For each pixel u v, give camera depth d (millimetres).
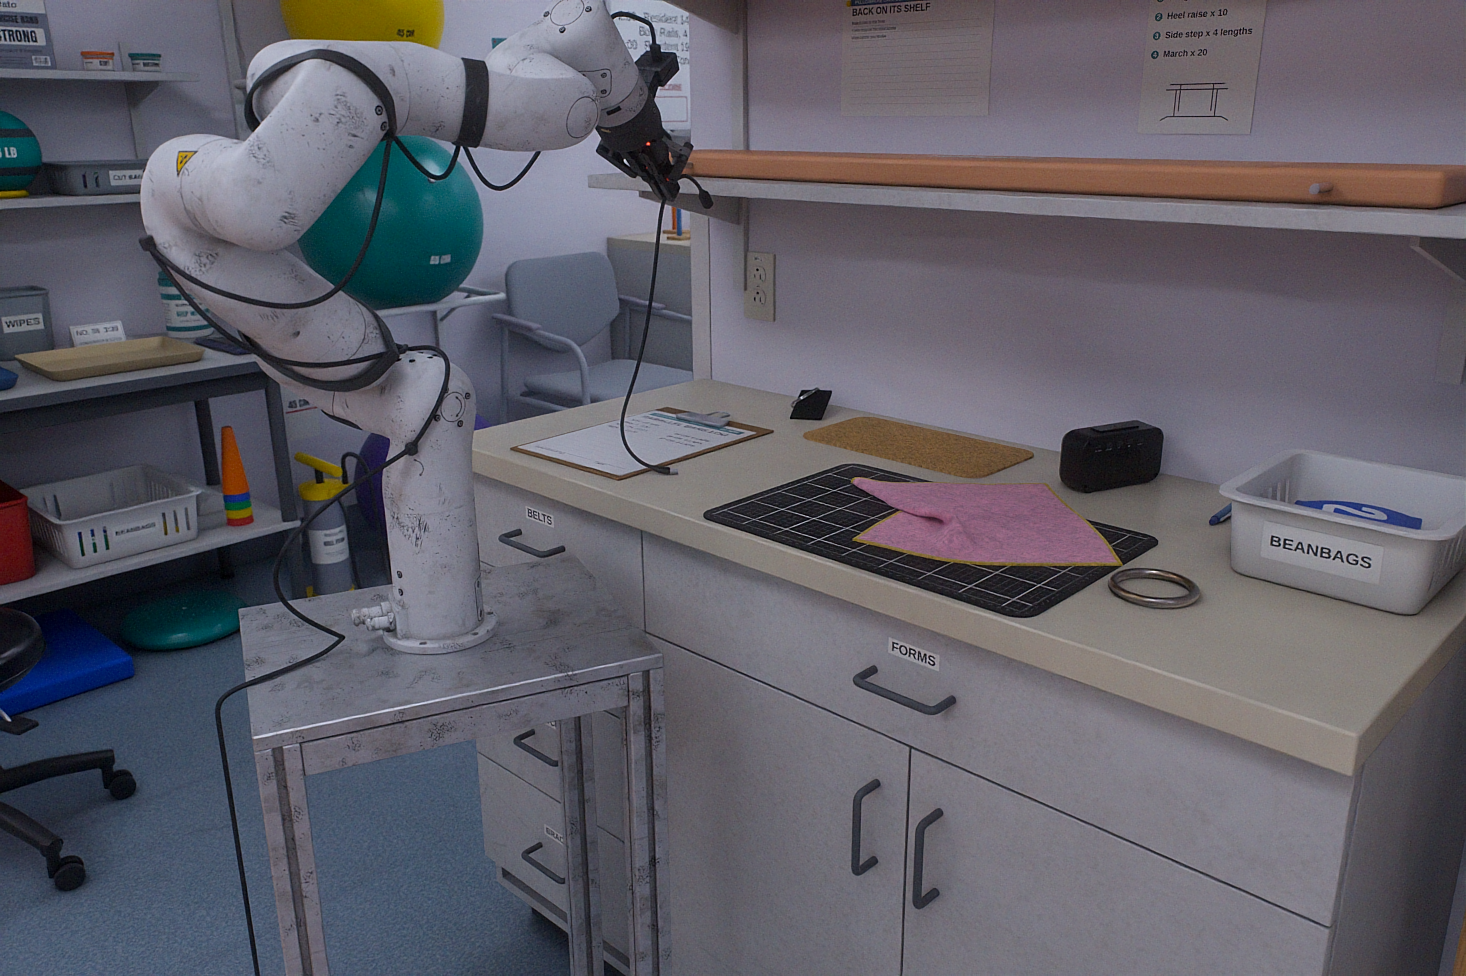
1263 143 1383
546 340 4206
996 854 1205
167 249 1025
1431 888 1297
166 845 2293
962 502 1432
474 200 3498
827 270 1877
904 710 1248
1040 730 1132
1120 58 1476
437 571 1247
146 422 3418
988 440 1716
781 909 1467
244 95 3431
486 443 1718
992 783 1189
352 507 3954
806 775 1379
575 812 1602
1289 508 1147
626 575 1534
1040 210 1314
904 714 1250
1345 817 946
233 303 1038
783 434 1756
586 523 1569
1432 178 1094
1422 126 1269
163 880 2189
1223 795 1015
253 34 3416
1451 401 1308
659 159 1383
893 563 1248
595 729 1665
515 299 4080
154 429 3439
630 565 1523
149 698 2866
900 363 1819
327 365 1085
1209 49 1399
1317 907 979
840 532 1341
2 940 2039
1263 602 1151
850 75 1761
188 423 3506
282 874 1144
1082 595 1170
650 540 1483
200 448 3547
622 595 1550
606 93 1263
